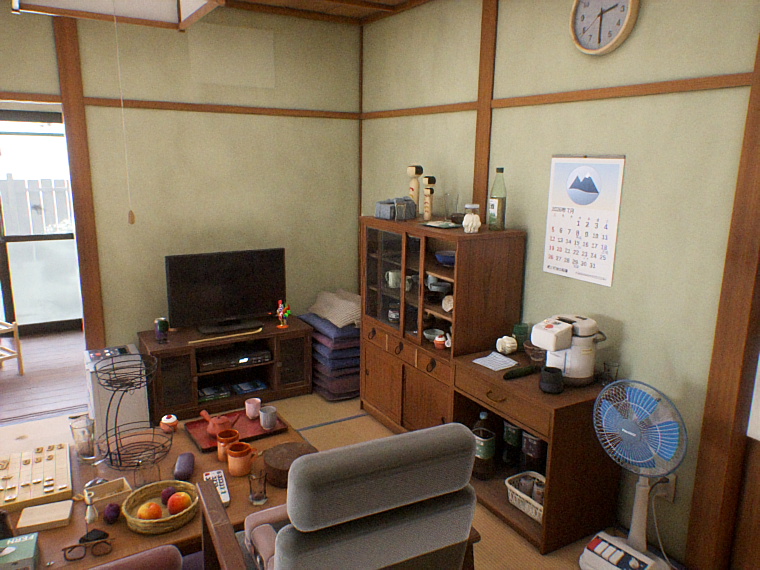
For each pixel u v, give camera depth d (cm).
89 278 375.3
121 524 198.5
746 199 213.8
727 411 227.1
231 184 410.5
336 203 453.8
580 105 274.1
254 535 177.1
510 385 262.1
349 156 451.8
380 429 366.7
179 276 377.0
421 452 138.3
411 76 388.1
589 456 257.5
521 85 304.7
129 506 203.0
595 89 264.7
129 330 395.0
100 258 377.7
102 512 204.9
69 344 516.6
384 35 411.4
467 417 306.7
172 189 391.6
